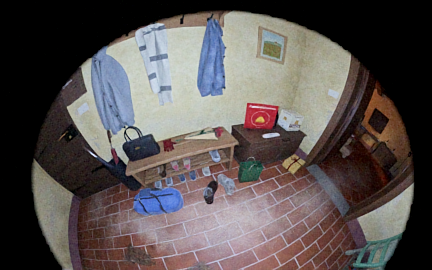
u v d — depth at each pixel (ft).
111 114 1.543
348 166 4.843
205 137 2.957
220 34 0.792
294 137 3.525
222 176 4.050
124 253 2.289
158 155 2.864
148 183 3.302
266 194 3.803
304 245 2.608
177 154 2.863
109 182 3.602
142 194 2.466
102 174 3.117
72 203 2.513
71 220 2.048
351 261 1.342
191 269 2.308
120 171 2.840
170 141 3.157
